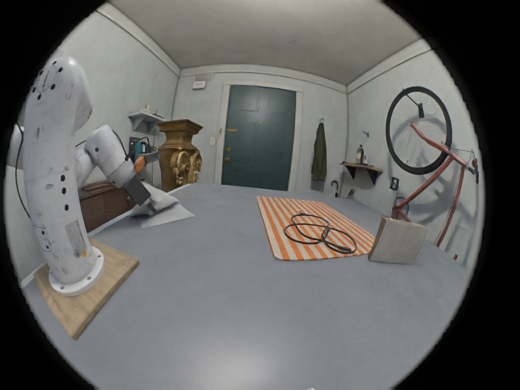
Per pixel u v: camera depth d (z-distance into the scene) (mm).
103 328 66
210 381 57
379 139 1049
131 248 229
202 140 1858
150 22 452
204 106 1727
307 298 171
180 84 1633
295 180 1905
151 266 200
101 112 661
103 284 117
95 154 190
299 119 1684
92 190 568
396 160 683
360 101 1241
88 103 106
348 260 254
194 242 296
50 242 58
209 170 1961
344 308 140
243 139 1824
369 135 1209
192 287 180
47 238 54
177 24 612
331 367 61
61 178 75
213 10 504
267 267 242
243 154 1876
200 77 1594
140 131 1241
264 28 765
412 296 102
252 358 88
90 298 85
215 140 1850
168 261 223
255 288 193
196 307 148
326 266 242
